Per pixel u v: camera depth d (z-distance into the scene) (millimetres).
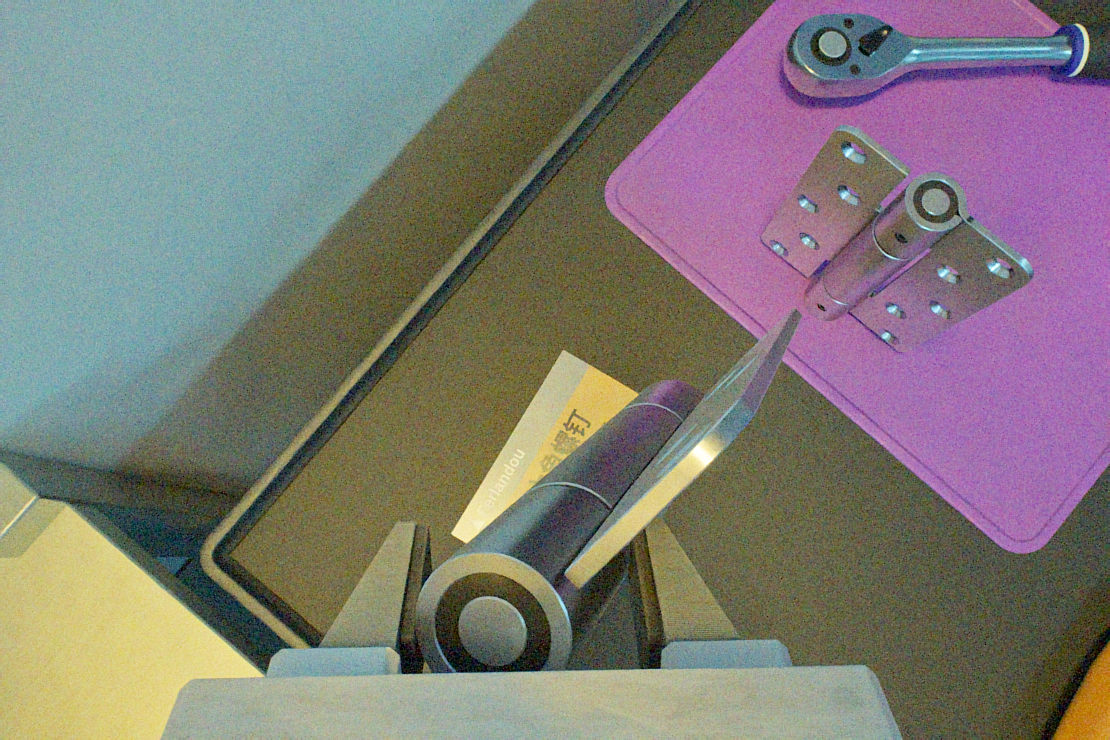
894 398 488
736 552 473
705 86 517
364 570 468
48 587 453
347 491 475
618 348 491
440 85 596
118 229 414
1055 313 498
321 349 739
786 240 477
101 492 510
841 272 436
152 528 577
